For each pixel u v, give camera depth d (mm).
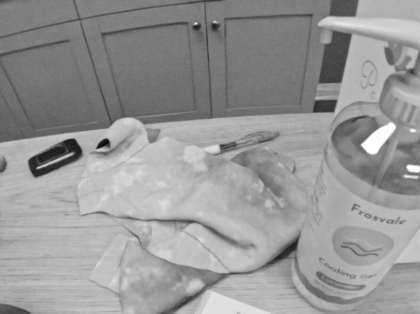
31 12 1140
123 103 1493
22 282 328
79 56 1298
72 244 352
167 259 310
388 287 272
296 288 287
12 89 1417
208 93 1431
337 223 190
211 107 1619
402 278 275
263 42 1237
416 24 119
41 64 1330
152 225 341
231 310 225
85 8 1138
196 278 291
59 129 1605
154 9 1144
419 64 127
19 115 1534
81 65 1331
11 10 1128
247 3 1111
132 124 440
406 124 141
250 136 428
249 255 301
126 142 446
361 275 210
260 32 1205
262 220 317
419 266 279
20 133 1624
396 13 216
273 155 367
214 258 306
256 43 1242
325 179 187
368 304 266
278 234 301
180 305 292
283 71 1333
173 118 1545
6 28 1185
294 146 406
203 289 299
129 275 295
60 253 346
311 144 404
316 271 236
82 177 415
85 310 300
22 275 334
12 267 342
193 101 1476
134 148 435
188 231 317
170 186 363
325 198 192
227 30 1207
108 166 422
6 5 1110
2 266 345
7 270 340
